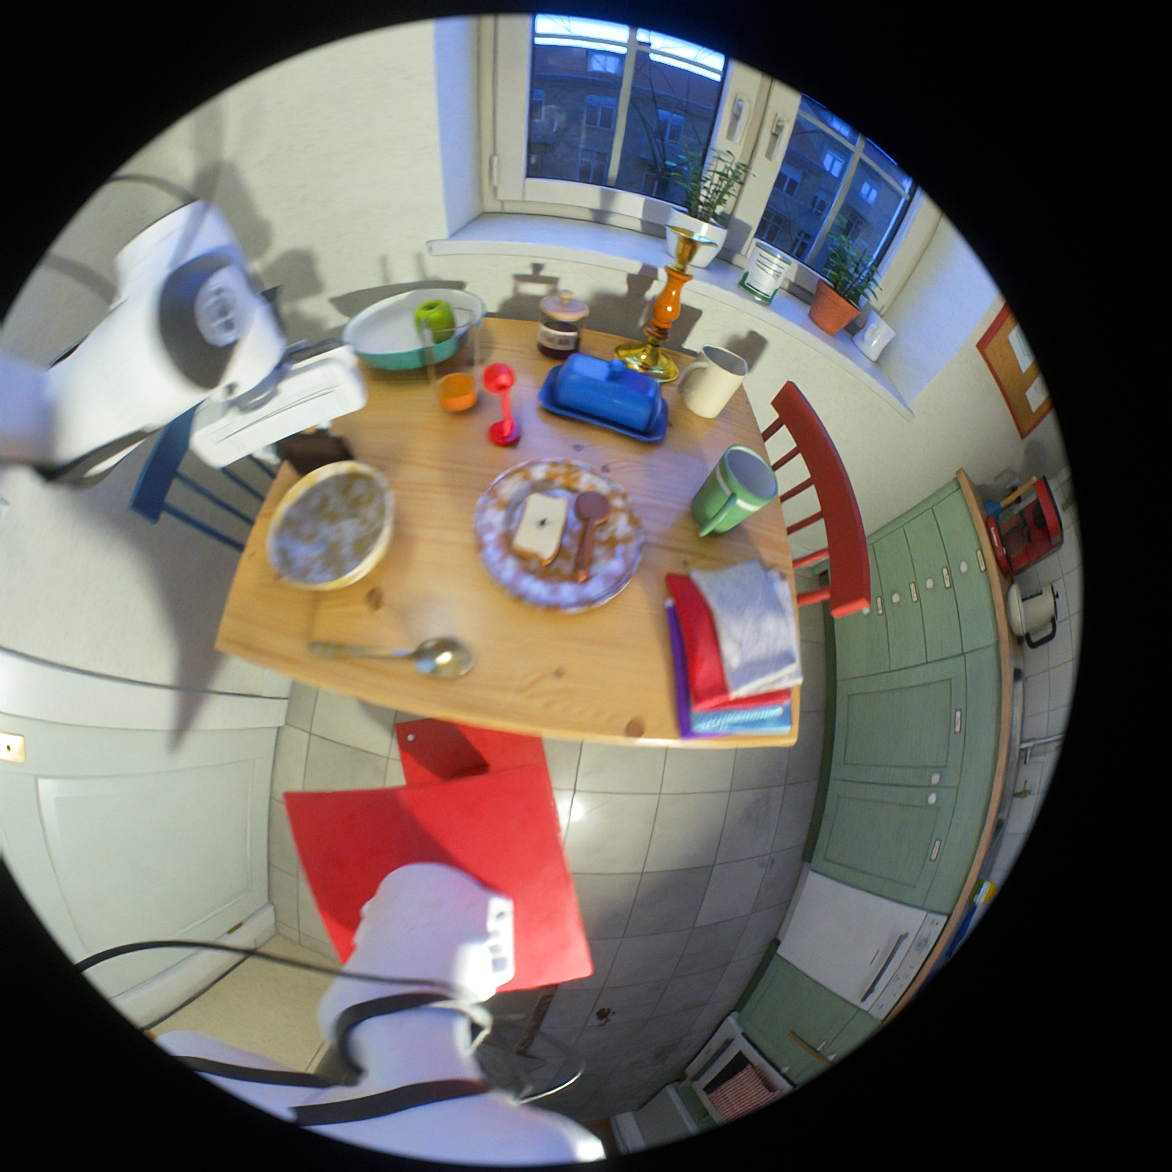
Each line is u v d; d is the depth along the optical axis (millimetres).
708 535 379
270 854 804
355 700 1007
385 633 337
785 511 906
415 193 286
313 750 948
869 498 676
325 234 339
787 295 421
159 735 456
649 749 972
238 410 235
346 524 368
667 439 426
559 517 361
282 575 289
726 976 604
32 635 149
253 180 162
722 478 304
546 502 366
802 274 357
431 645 330
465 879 292
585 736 310
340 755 949
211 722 622
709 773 939
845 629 929
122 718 343
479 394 444
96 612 307
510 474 379
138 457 356
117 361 62
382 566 360
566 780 945
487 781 337
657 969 672
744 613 314
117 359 61
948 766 294
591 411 414
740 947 662
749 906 739
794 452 400
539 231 399
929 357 213
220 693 684
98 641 310
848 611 283
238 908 552
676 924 748
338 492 359
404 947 165
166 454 333
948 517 427
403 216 330
